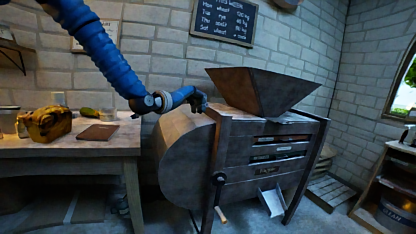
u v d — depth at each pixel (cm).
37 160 52.2
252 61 141.2
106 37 37.0
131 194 72.7
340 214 139.0
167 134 80.4
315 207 151.3
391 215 108.4
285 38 145.9
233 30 123.3
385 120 140.6
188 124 76.9
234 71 79.6
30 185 95.5
